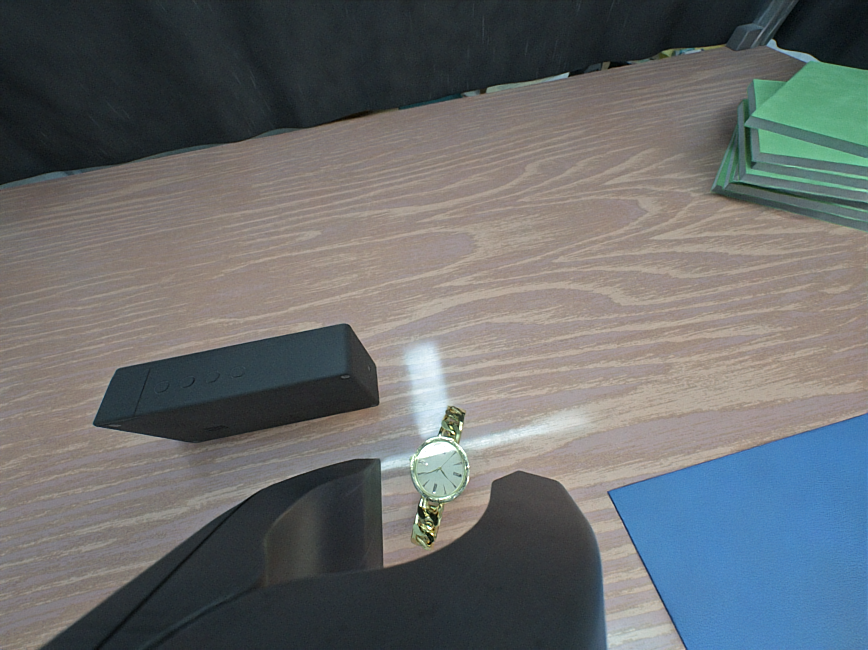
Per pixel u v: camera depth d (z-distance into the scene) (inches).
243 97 18.05
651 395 8.88
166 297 12.79
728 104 16.69
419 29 16.96
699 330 9.81
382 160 16.88
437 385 9.64
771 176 11.29
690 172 13.97
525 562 2.01
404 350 10.41
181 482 8.79
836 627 6.07
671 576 6.69
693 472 7.68
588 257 11.85
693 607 6.41
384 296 11.75
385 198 15.02
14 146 18.19
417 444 8.75
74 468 9.29
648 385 9.04
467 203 14.25
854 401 8.30
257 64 17.01
